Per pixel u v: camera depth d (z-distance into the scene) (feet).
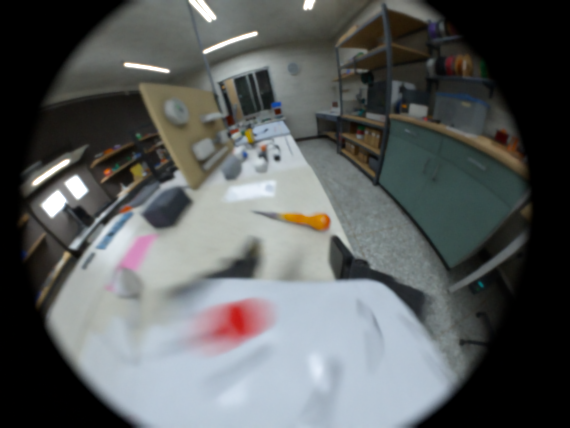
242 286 0.188
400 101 2.677
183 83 7.547
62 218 1.962
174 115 1.174
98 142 3.524
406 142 2.588
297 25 4.169
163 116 1.109
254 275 0.350
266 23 3.784
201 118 1.873
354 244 3.152
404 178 3.016
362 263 0.253
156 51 3.057
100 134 3.542
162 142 7.986
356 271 0.226
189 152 1.606
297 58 6.812
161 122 1.093
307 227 0.769
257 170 1.613
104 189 4.143
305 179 1.181
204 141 1.749
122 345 0.311
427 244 2.404
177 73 6.377
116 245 1.091
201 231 0.944
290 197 1.023
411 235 2.772
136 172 5.282
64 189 2.064
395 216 3.391
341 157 7.237
